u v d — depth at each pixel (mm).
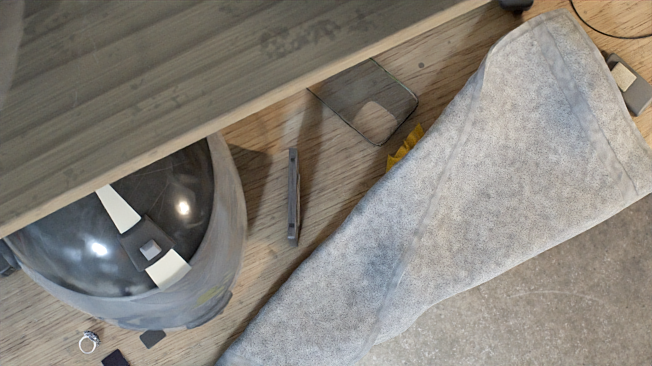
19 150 528
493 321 1931
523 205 1063
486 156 1067
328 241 1041
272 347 1022
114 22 544
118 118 532
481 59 1105
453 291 1046
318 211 1068
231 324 1042
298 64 538
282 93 541
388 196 1031
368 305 1036
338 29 542
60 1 548
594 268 1952
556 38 1059
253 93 534
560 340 1920
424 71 1102
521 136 1077
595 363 1909
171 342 1038
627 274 1948
